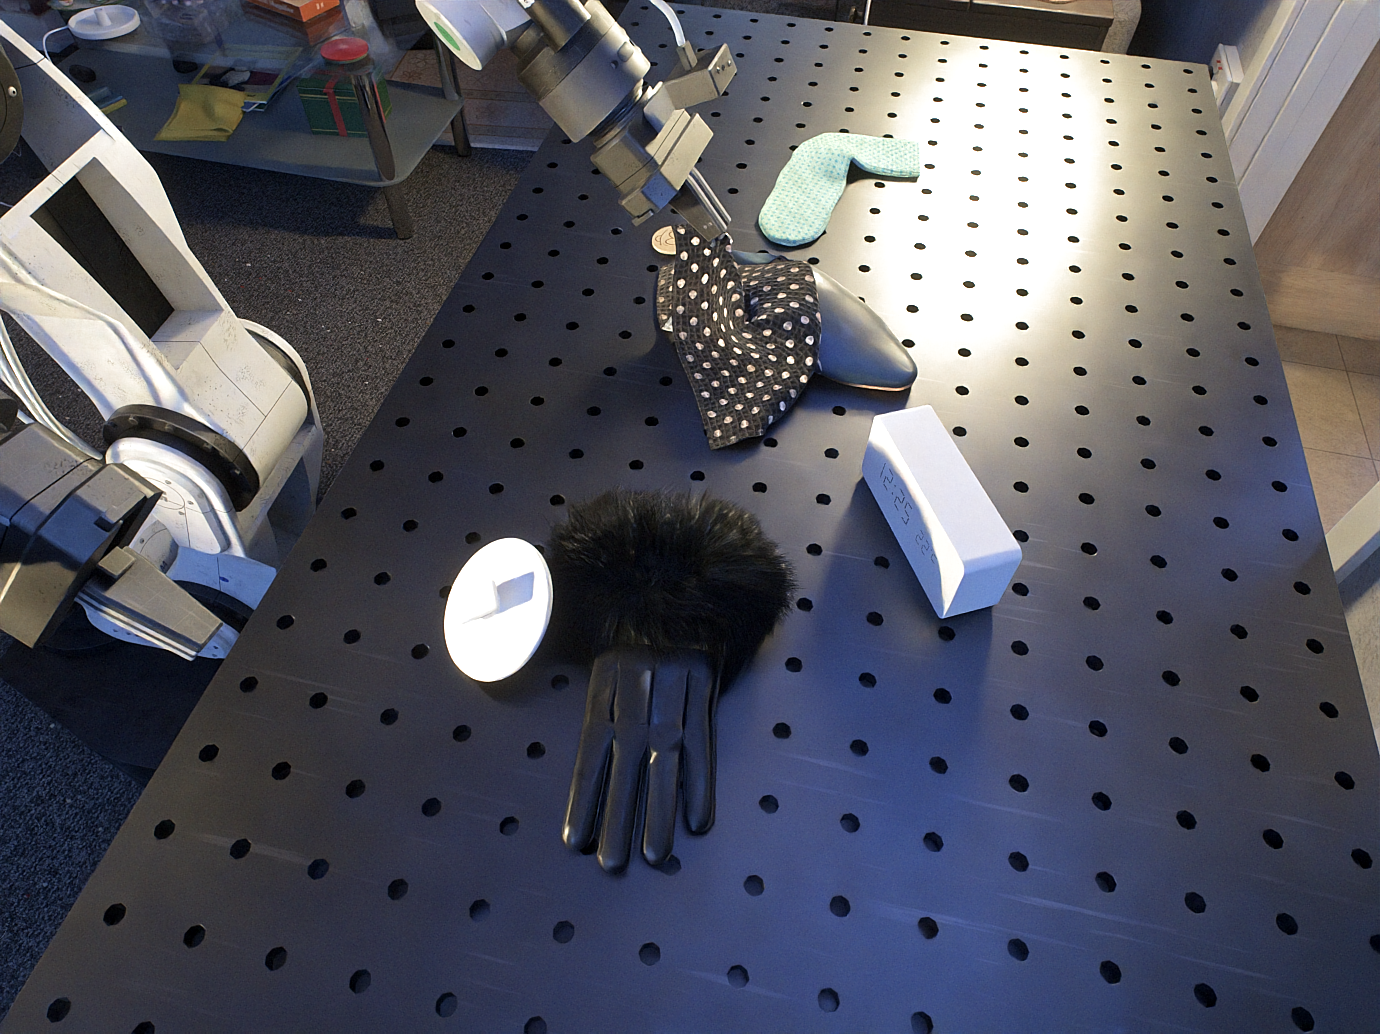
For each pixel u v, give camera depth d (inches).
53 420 28.09
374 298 76.68
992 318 33.56
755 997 19.67
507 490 28.27
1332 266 70.59
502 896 20.89
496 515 27.67
